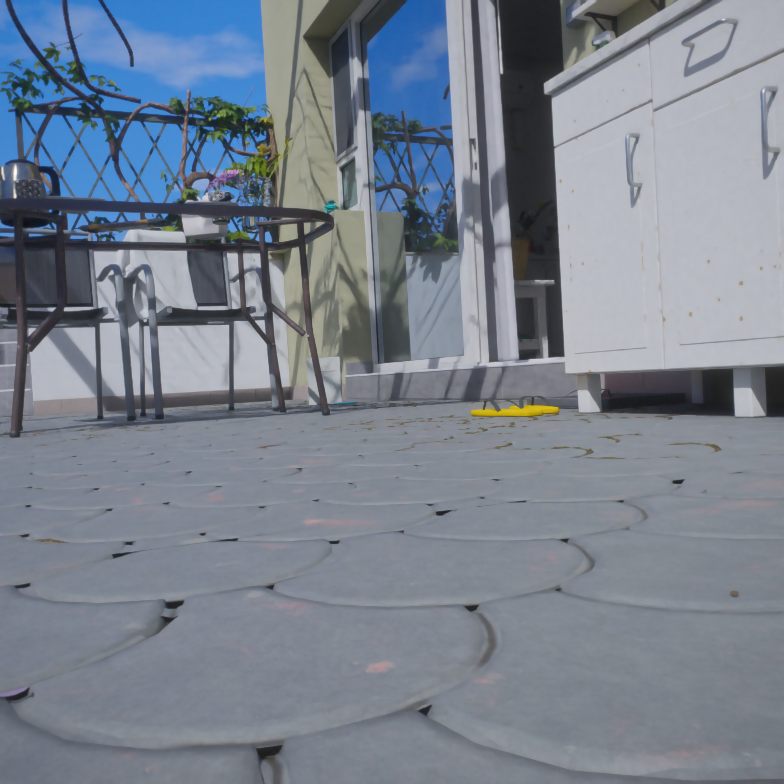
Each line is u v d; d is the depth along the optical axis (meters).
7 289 3.465
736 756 0.238
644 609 0.385
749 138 1.510
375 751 0.253
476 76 3.953
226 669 0.334
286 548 0.573
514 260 4.297
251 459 1.282
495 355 3.989
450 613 0.395
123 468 1.246
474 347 3.803
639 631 0.354
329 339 5.133
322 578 0.482
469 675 0.319
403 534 0.601
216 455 1.393
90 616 0.425
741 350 1.558
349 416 2.634
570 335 2.049
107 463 1.352
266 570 0.508
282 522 0.682
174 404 5.625
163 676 0.330
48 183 5.373
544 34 6.395
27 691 0.335
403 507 0.725
